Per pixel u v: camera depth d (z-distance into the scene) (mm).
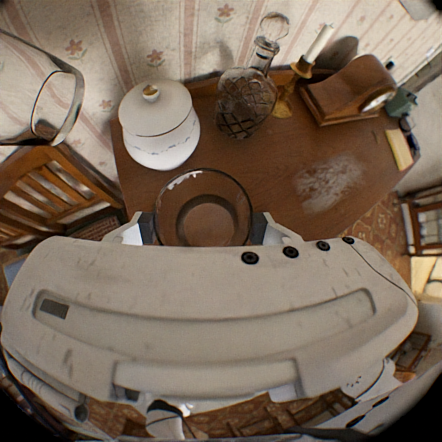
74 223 663
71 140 368
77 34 141
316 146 409
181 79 360
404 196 1381
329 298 54
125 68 264
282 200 367
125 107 209
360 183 411
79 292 50
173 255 76
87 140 407
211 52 307
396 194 1503
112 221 641
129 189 333
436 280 1132
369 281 57
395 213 1444
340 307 51
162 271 68
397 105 449
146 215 121
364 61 269
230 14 218
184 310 53
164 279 64
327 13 210
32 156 272
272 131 398
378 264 62
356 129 453
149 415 220
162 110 208
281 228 112
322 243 84
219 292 60
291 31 277
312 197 379
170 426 185
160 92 212
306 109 431
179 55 289
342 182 400
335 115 391
